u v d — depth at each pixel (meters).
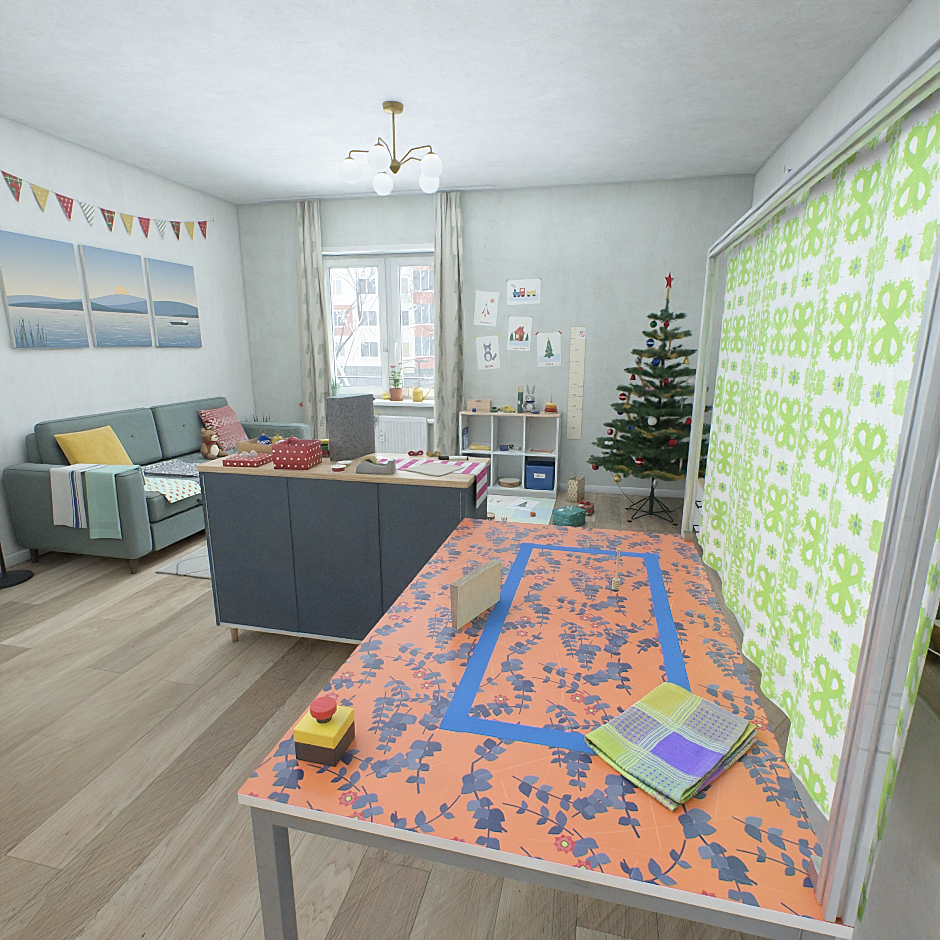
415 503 2.126
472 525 1.900
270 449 2.453
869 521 0.648
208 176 4.350
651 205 4.448
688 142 3.581
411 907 1.346
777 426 0.997
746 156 3.846
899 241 0.612
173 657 2.408
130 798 1.665
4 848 1.499
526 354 4.942
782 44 2.404
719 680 1.031
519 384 5.017
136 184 4.131
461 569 1.531
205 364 4.952
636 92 2.869
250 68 2.629
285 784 0.785
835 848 0.585
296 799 0.760
